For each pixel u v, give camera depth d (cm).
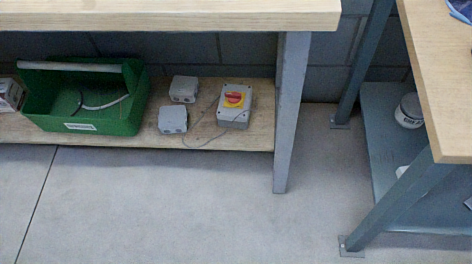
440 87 58.1
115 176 133.8
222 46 120.7
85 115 123.7
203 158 135.3
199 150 137.2
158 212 125.5
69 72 129.7
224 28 54.6
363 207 121.7
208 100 124.3
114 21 54.9
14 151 142.4
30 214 128.2
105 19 54.7
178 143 116.2
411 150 105.2
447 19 65.8
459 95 57.1
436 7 67.5
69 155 139.8
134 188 130.8
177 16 53.2
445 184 99.3
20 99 128.1
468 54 61.3
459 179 99.7
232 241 118.7
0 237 124.6
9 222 127.2
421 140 106.7
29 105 115.5
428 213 95.5
